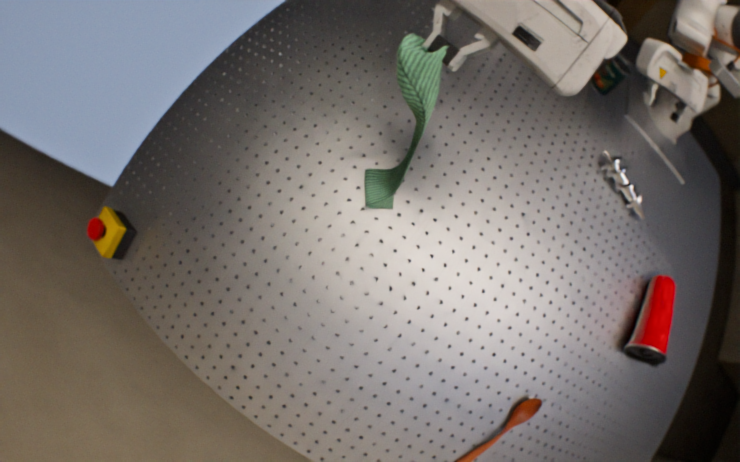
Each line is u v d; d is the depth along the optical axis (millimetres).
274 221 419
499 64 507
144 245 399
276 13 523
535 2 142
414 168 445
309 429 350
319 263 408
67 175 778
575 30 137
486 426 356
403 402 365
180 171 431
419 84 216
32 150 583
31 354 184
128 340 455
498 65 506
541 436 349
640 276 418
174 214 414
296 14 521
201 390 507
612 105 511
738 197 1425
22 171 451
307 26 512
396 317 394
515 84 497
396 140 455
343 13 527
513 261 418
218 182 429
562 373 376
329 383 369
